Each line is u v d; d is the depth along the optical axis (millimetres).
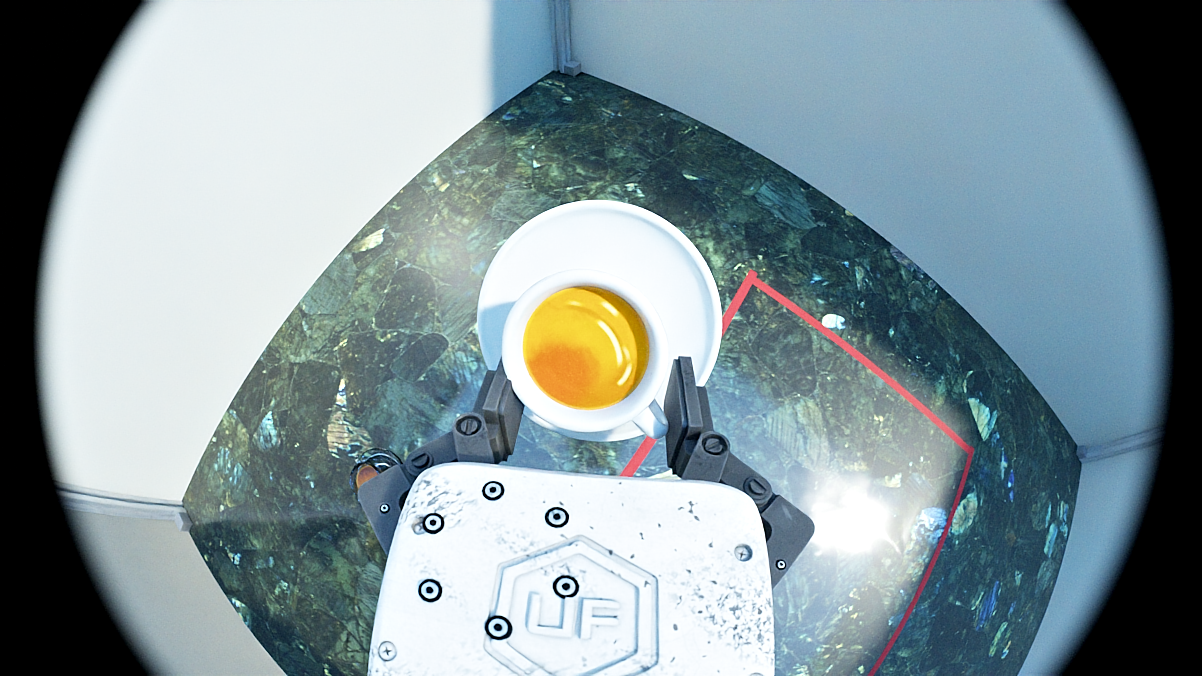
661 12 536
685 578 79
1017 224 381
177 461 383
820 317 566
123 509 243
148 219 230
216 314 396
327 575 404
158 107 174
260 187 376
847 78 443
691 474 120
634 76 704
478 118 691
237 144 307
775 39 466
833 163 591
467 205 622
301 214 470
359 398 502
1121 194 172
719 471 121
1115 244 220
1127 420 293
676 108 719
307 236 503
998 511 439
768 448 495
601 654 65
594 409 155
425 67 500
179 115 207
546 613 72
